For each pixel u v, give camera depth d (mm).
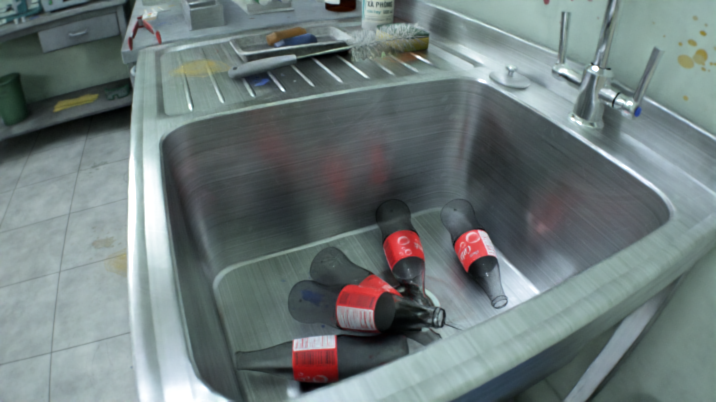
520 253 635
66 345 1153
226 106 531
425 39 749
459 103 662
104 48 2439
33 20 1700
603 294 279
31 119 2129
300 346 473
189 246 463
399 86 605
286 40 696
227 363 448
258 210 617
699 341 453
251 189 593
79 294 1330
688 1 372
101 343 1177
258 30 859
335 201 670
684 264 338
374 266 656
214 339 404
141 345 242
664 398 517
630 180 429
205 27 891
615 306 278
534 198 585
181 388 222
